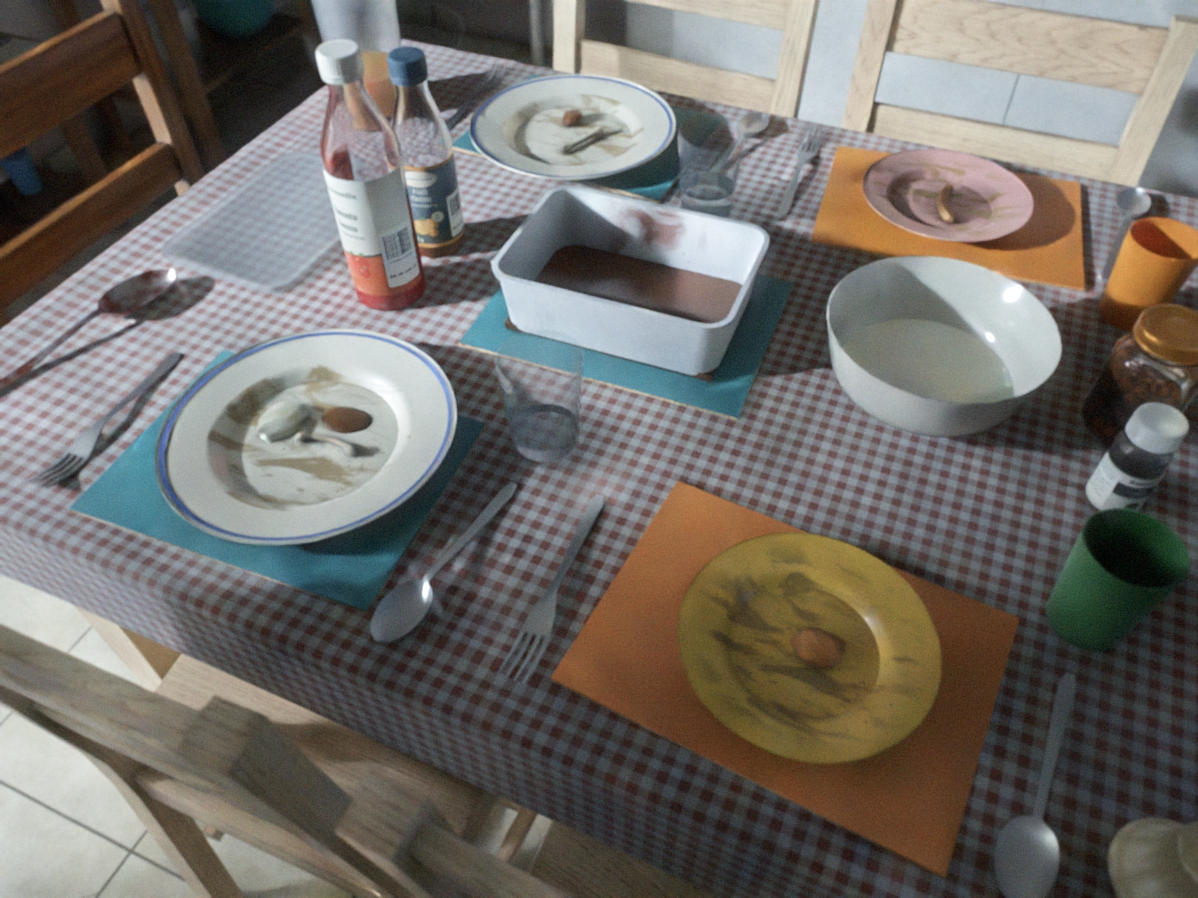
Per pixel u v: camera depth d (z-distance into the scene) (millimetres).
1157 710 658
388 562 741
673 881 867
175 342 929
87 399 875
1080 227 1044
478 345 916
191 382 883
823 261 1013
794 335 931
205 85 2411
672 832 638
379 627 700
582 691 665
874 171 1090
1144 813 609
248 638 717
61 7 2305
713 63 2383
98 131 2584
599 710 660
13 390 884
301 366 872
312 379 873
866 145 1175
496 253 1026
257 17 2533
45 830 1346
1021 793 618
